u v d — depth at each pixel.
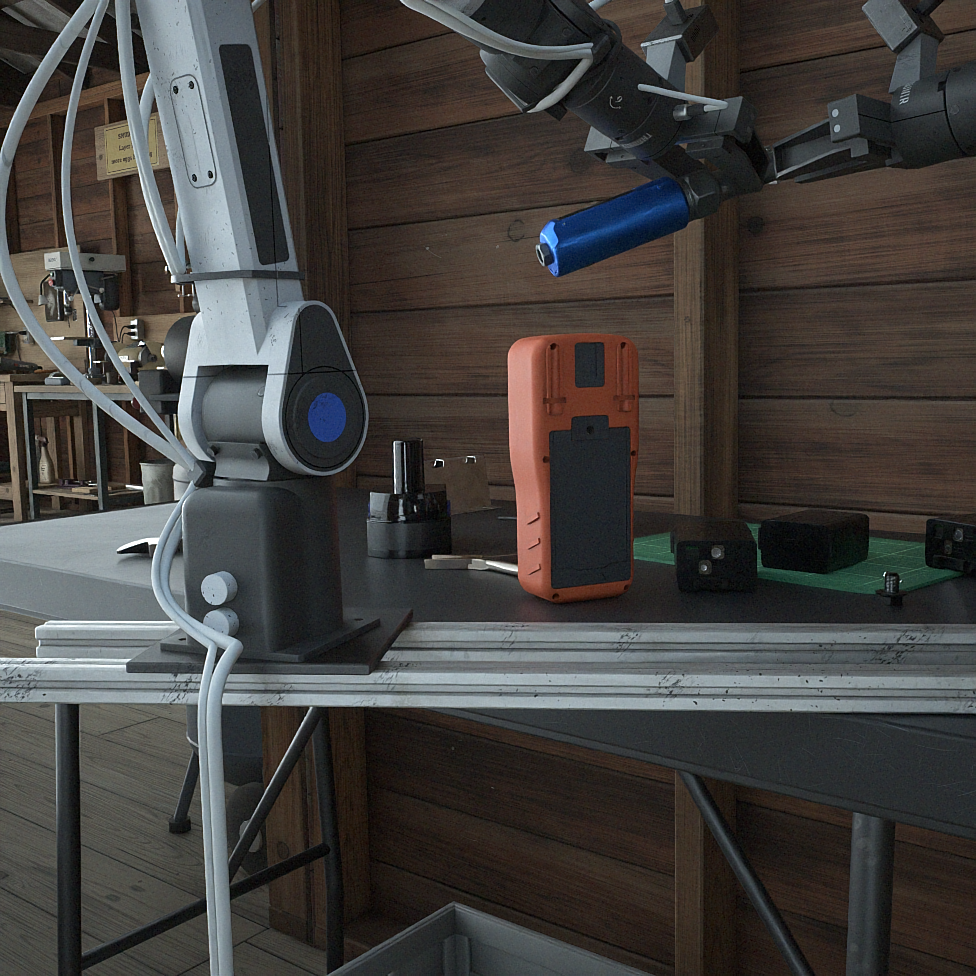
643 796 1.496
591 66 0.806
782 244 1.298
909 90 0.765
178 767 2.628
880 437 1.252
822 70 1.248
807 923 1.369
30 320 0.623
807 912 1.366
